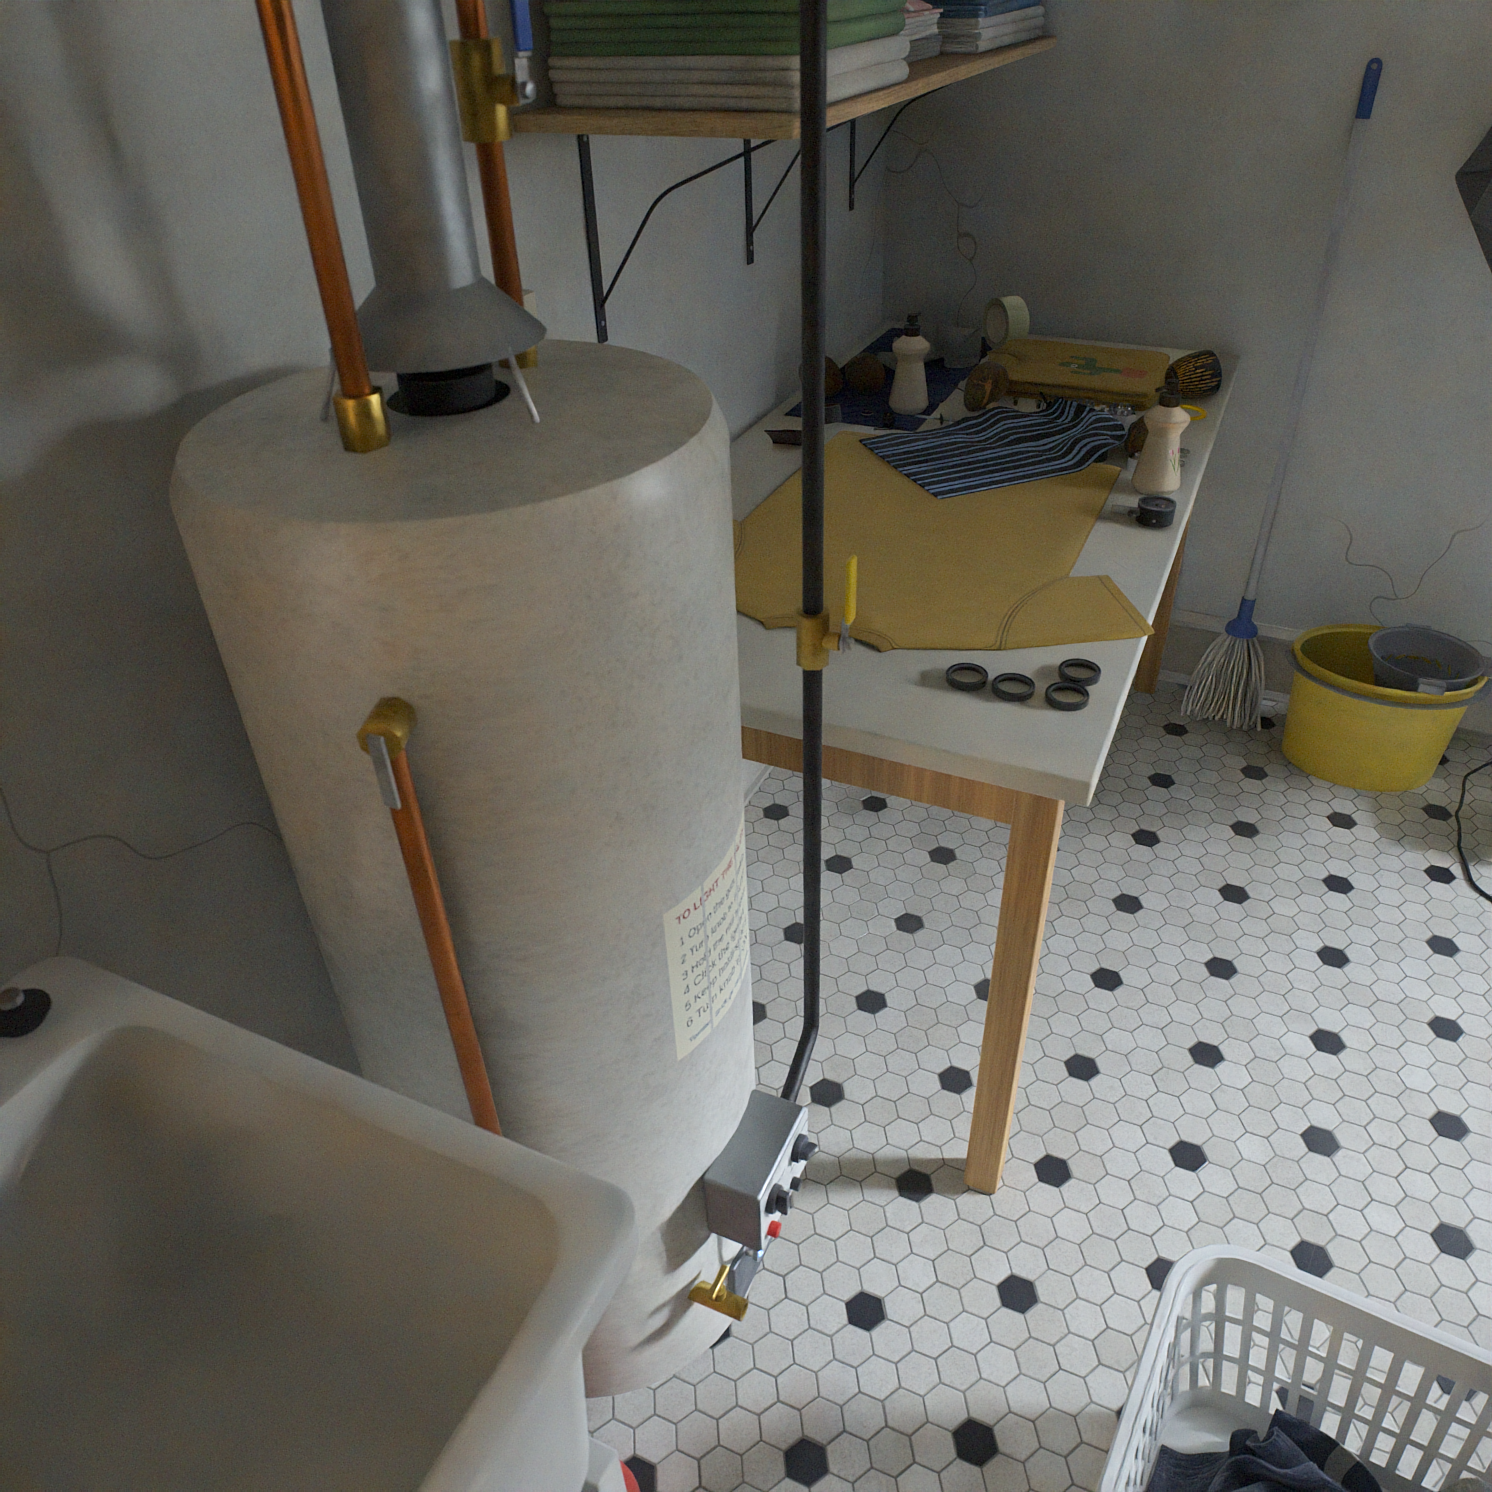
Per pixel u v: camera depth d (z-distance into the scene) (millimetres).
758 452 1996
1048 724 1291
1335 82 2078
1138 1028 1946
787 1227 1665
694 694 952
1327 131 2124
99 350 938
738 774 1104
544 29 1358
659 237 1704
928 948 2116
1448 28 1967
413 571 770
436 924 912
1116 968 2060
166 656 1068
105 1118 909
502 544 774
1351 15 2015
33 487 913
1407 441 2348
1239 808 2419
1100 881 2249
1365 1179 1695
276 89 714
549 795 896
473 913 948
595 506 799
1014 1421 1434
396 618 790
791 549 1667
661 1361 1418
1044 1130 1786
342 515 771
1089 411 2035
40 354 893
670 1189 1243
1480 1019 1933
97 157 898
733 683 1040
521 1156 778
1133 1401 1193
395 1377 967
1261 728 2658
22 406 889
